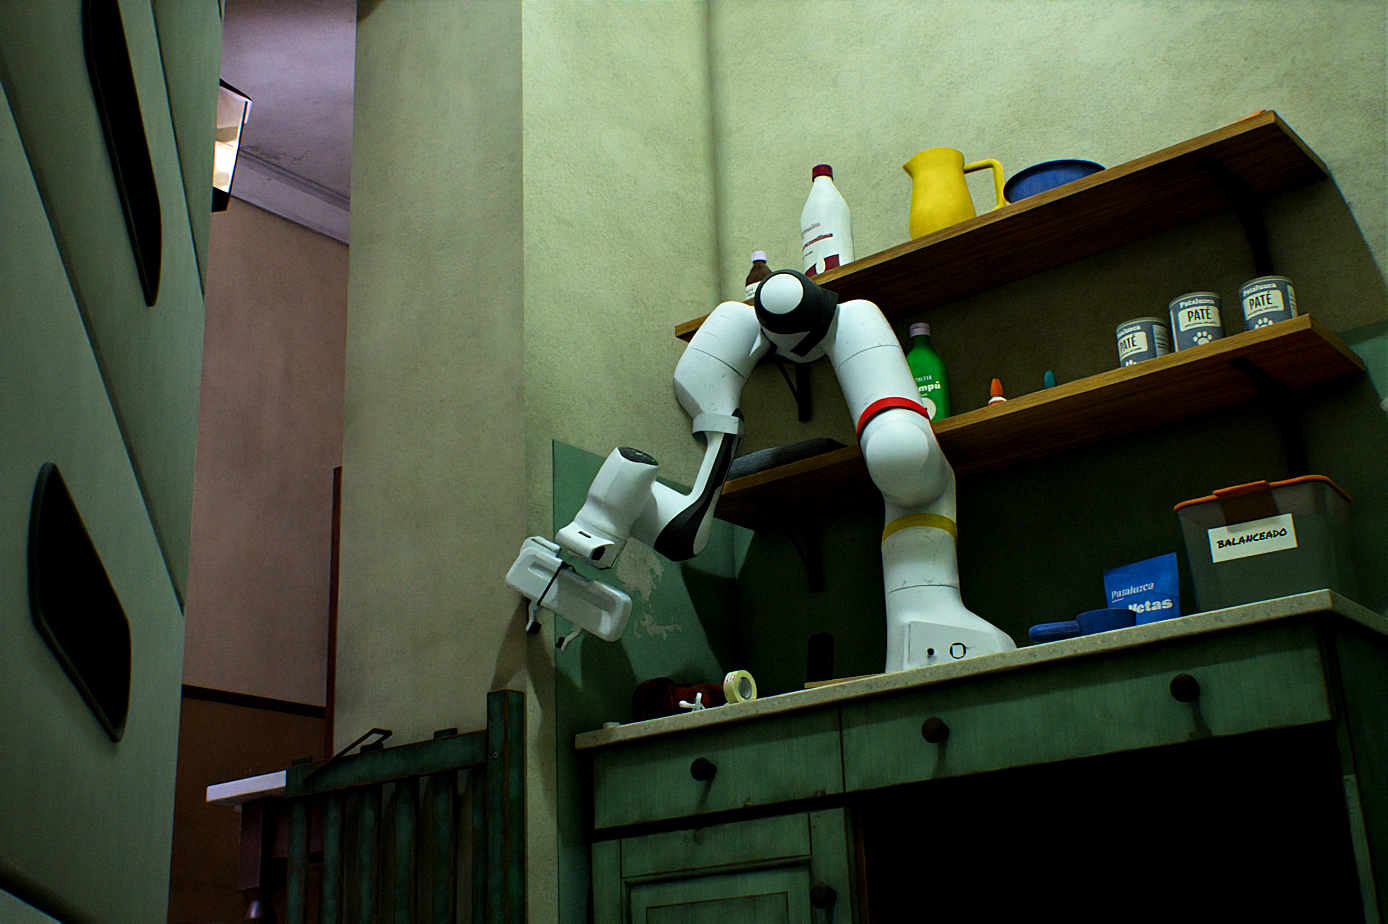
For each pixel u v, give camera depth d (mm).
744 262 3320
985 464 2817
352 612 2948
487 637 2724
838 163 3231
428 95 3169
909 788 2314
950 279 2891
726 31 3506
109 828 483
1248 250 2661
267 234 6673
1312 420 2529
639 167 3224
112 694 504
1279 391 2541
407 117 3194
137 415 518
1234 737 2040
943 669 2282
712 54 3516
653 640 2910
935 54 3147
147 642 560
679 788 2533
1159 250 2759
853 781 2346
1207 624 2067
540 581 2636
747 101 3420
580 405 2913
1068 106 2936
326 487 6595
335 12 5685
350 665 2917
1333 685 1993
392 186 3171
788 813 2427
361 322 3130
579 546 2552
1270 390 2536
